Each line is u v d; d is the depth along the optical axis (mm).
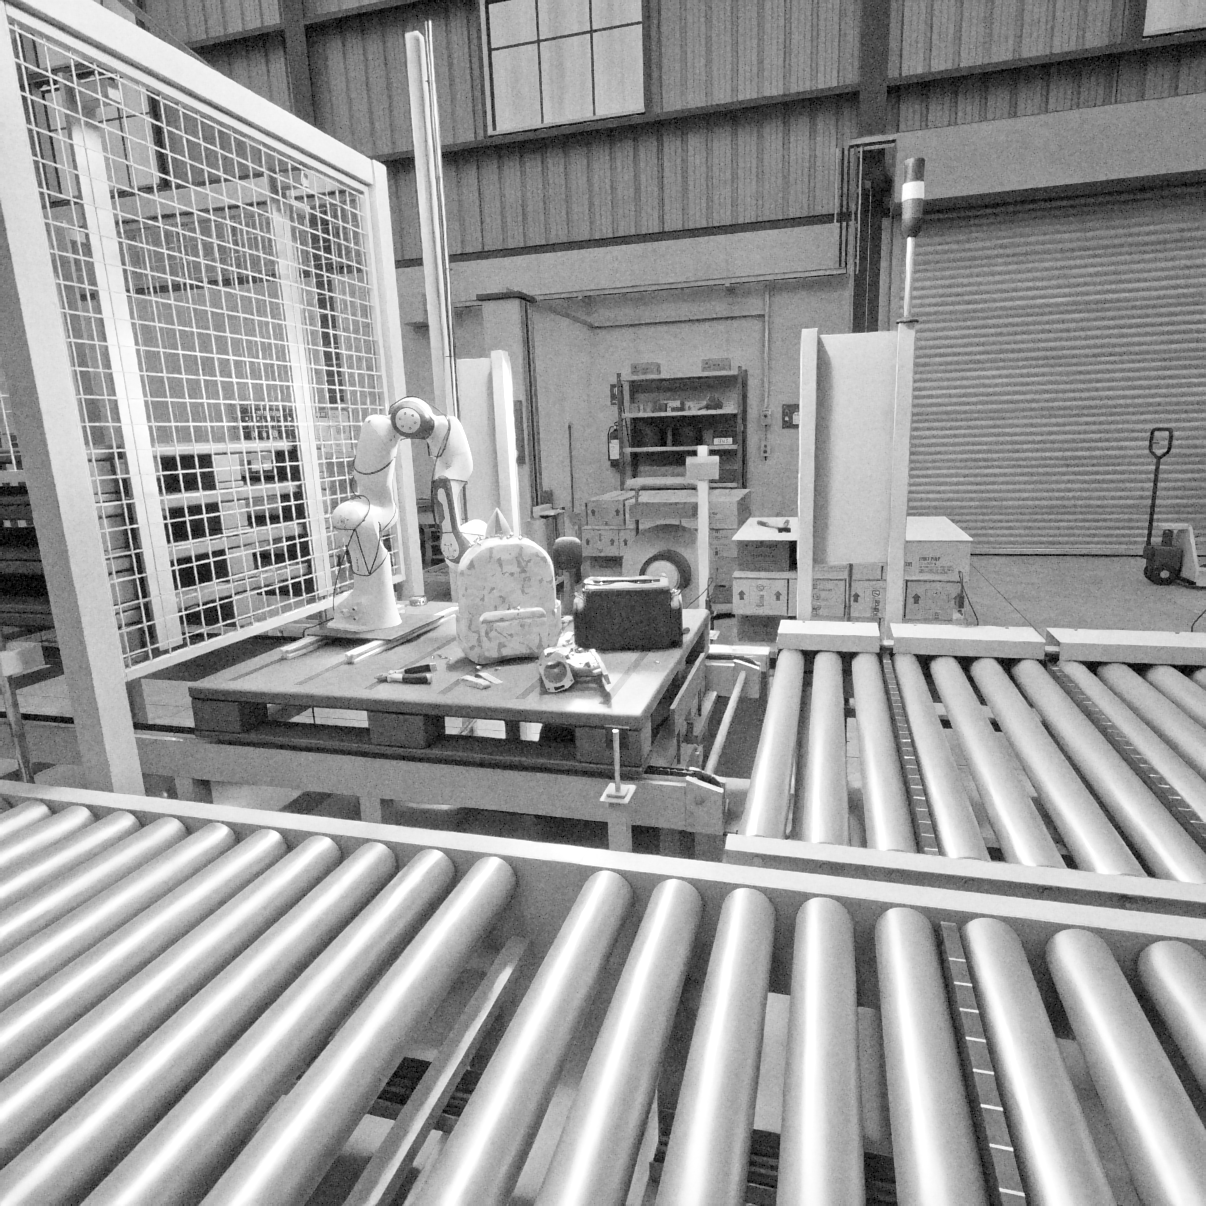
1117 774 1613
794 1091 887
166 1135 846
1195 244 6609
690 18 7487
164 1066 955
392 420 2141
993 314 7133
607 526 5856
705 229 7685
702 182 7780
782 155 7538
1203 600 5452
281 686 1925
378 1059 967
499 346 5989
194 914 1288
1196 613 5177
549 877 1371
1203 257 6617
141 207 3014
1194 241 6608
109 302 1932
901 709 2035
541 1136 1502
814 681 2328
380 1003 1032
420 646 2247
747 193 7692
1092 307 6914
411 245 8742
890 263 7305
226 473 2374
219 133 9075
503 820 2740
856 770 3031
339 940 1168
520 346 5953
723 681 2534
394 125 8521
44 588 2426
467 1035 1187
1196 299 6697
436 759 1864
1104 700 2034
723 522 5487
